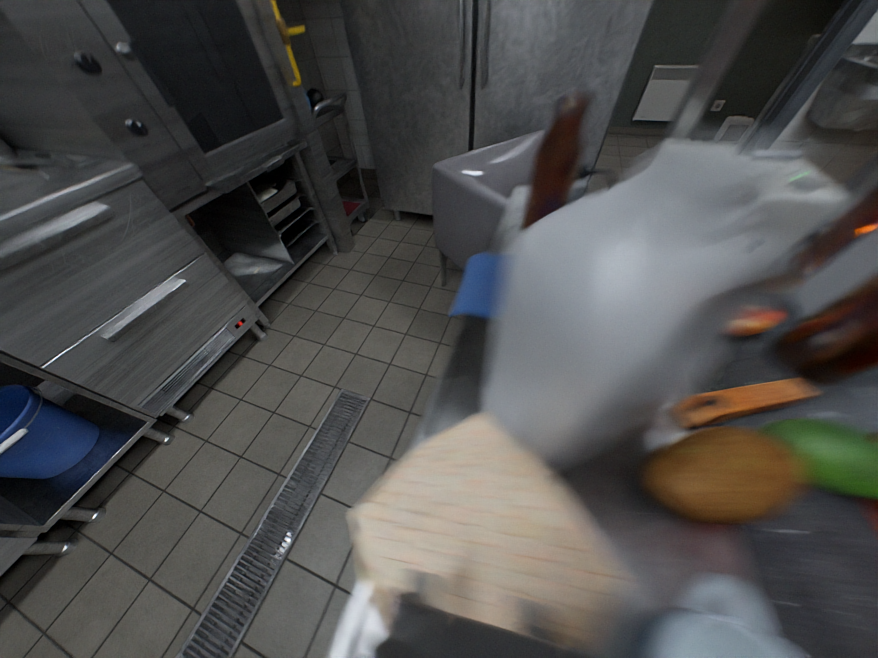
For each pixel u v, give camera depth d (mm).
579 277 110
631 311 98
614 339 102
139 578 927
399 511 165
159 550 973
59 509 923
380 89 1571
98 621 866
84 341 882
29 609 892
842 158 1678
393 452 1143
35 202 726
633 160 2830
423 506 166
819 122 1505
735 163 100
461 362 349
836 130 1606
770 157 89
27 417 874
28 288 758
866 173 436
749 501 193
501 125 1505
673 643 186
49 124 881
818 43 1462
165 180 983
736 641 157
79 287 845
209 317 1228
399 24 1339
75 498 953
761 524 232
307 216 1833
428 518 162
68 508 942
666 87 2847
